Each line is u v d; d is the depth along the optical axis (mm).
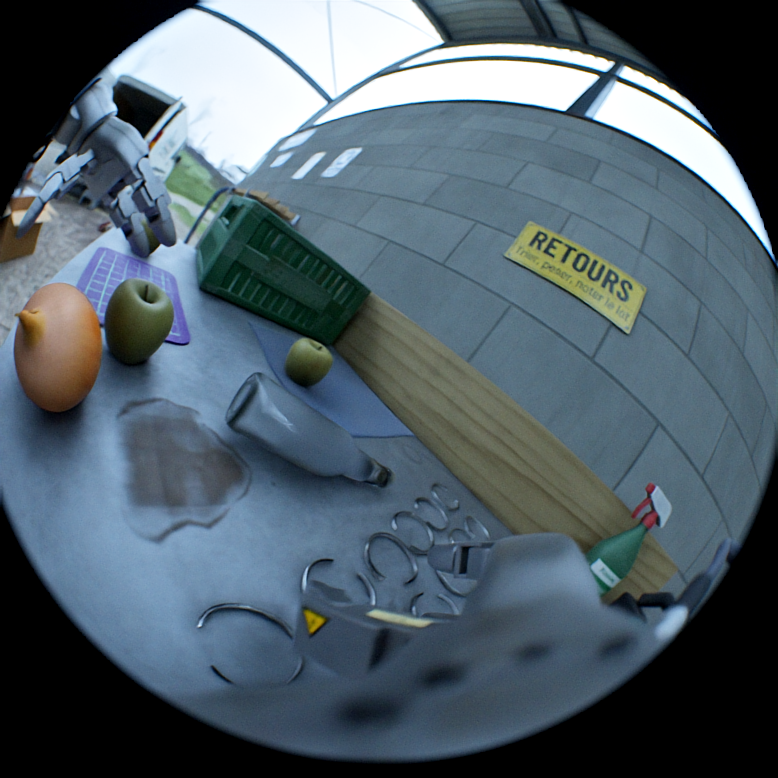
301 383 374
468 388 521
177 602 52
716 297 217
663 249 348
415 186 876
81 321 66
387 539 211
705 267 240
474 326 630
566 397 472
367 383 655
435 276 726
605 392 422
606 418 407
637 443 346
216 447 172
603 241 469
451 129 880
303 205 1321
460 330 647
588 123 490
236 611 72
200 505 119
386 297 799
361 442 364
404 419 579
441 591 173
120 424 109
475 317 634
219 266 390
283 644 67
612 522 280
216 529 114
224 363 281
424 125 996
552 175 578
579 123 517
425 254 764
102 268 177
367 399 552
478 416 496
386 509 256
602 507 306
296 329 605
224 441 185
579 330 484
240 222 365
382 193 965
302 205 1328
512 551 57
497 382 567
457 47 2133
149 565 58
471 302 649
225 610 68
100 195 89
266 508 159
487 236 666
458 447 500
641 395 365
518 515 395
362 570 158
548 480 386
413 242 802
